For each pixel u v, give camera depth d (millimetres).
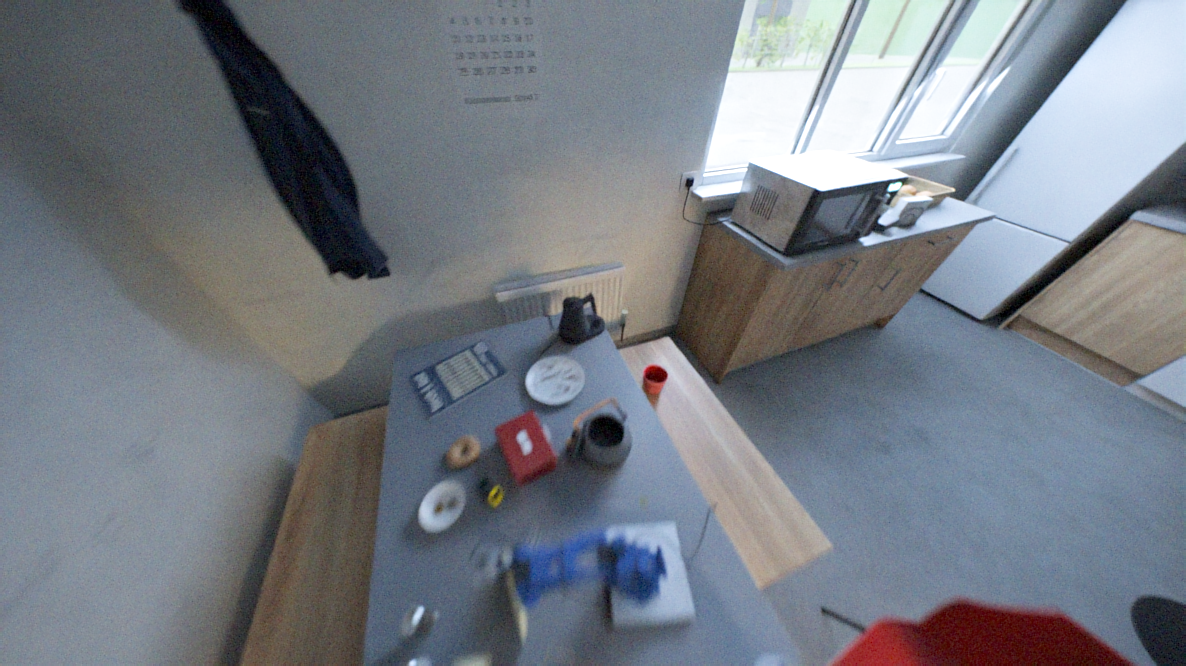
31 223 723
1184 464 1582
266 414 1271
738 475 1126
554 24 989
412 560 707
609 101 1186
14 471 610
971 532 1376
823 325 1930
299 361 1443
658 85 1207
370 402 1755
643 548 696
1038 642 630
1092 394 1899
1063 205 1881
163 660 760
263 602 869
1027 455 1626
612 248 1637
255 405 1229
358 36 864
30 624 581
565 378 1074
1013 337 2261
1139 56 1559
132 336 873
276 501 1211
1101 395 1893
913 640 795
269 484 1200
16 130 733
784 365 2077
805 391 1926
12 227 690
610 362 1134
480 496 807
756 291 1501
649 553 644
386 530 750
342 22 838
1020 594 1219
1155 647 1096
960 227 1634
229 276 1128
